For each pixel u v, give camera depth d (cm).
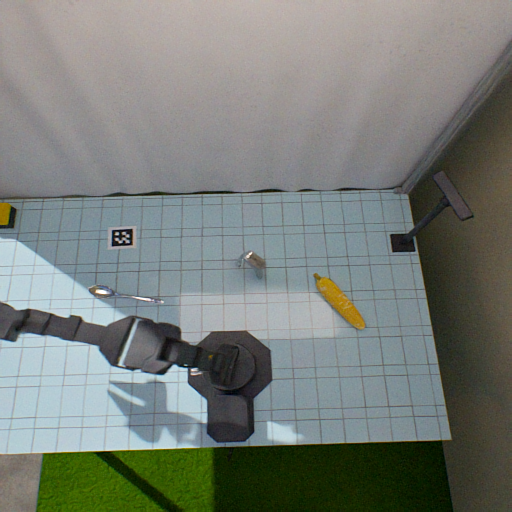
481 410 149.3
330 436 112.0
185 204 134.6
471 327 154.3
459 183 159.5
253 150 111.8
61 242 130.5
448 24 73.3
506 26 73.9
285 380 116.8
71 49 76.4
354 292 124.9
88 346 120.0
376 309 123.2
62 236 131.1
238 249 129.5
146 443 111.6
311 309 123.3
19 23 71.1
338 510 174.1
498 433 139.1
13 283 126.2
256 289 125.3
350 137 106.2
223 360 100.1
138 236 131.1
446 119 100.3
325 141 108.9
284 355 119.0
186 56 78.8
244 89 88.5
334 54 79.0
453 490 173.1
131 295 124.0
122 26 72.1
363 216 133.1
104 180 127.2
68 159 113.2
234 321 122.2
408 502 174.9
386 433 112.2
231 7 68.9
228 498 175.6
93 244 130.2
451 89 90.0
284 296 124.6
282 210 133.8
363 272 127.0
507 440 134.2
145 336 79.4
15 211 133.4
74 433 112.5
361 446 182.0
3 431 112.7
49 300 124.4
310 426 112.9
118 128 101.2
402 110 97.3
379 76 85.0
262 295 124.7
